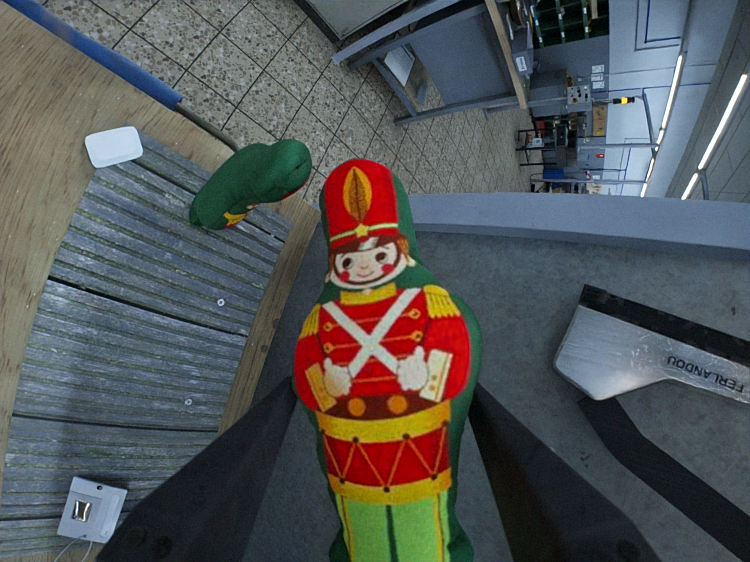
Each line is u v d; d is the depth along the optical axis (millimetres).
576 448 144
